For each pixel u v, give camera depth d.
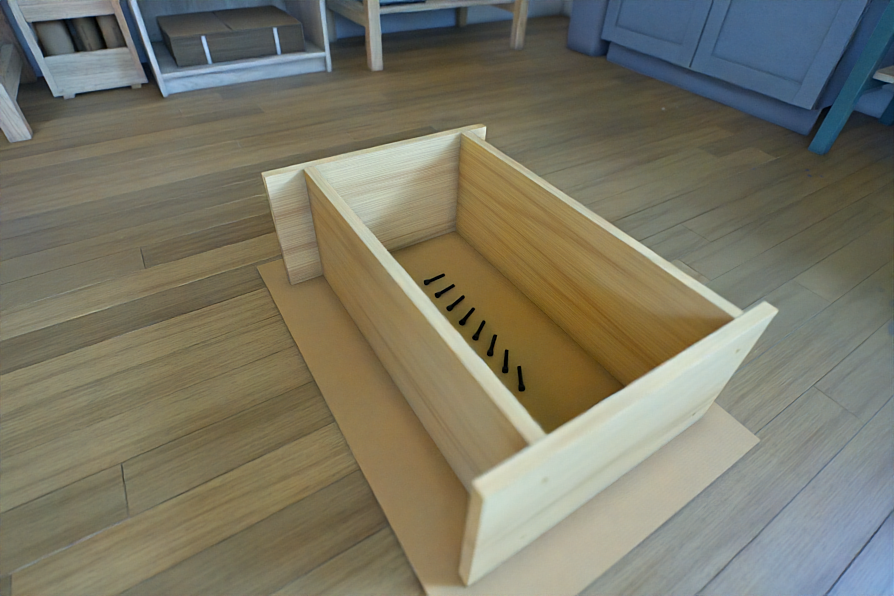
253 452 0.620
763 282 0.931
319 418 0.663
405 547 0.533
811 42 1.364
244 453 0.618
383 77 1.761
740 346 0.535
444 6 1.871
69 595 0.487
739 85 1.571
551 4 2.669
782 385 0.738
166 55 1.657
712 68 1.626
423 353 0.548
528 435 0.400
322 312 0.810
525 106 1.593
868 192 1.240
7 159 1.193
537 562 0.527
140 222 1.002
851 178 1.298
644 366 0.666
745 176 1.275
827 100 1.444
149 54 1.454
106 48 1.637
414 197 0.894
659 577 0.525
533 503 0.442
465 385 0.472
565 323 0.790
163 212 1.034
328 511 0.567
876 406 0.713
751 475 0.622
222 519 0.554
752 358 0.779
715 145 1.421
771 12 1.424
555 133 1.434
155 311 0.806
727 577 0.527
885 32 1.183
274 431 0.644
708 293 0.549
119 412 0.655
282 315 0.801
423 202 0.914
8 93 1.212
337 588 0.506
